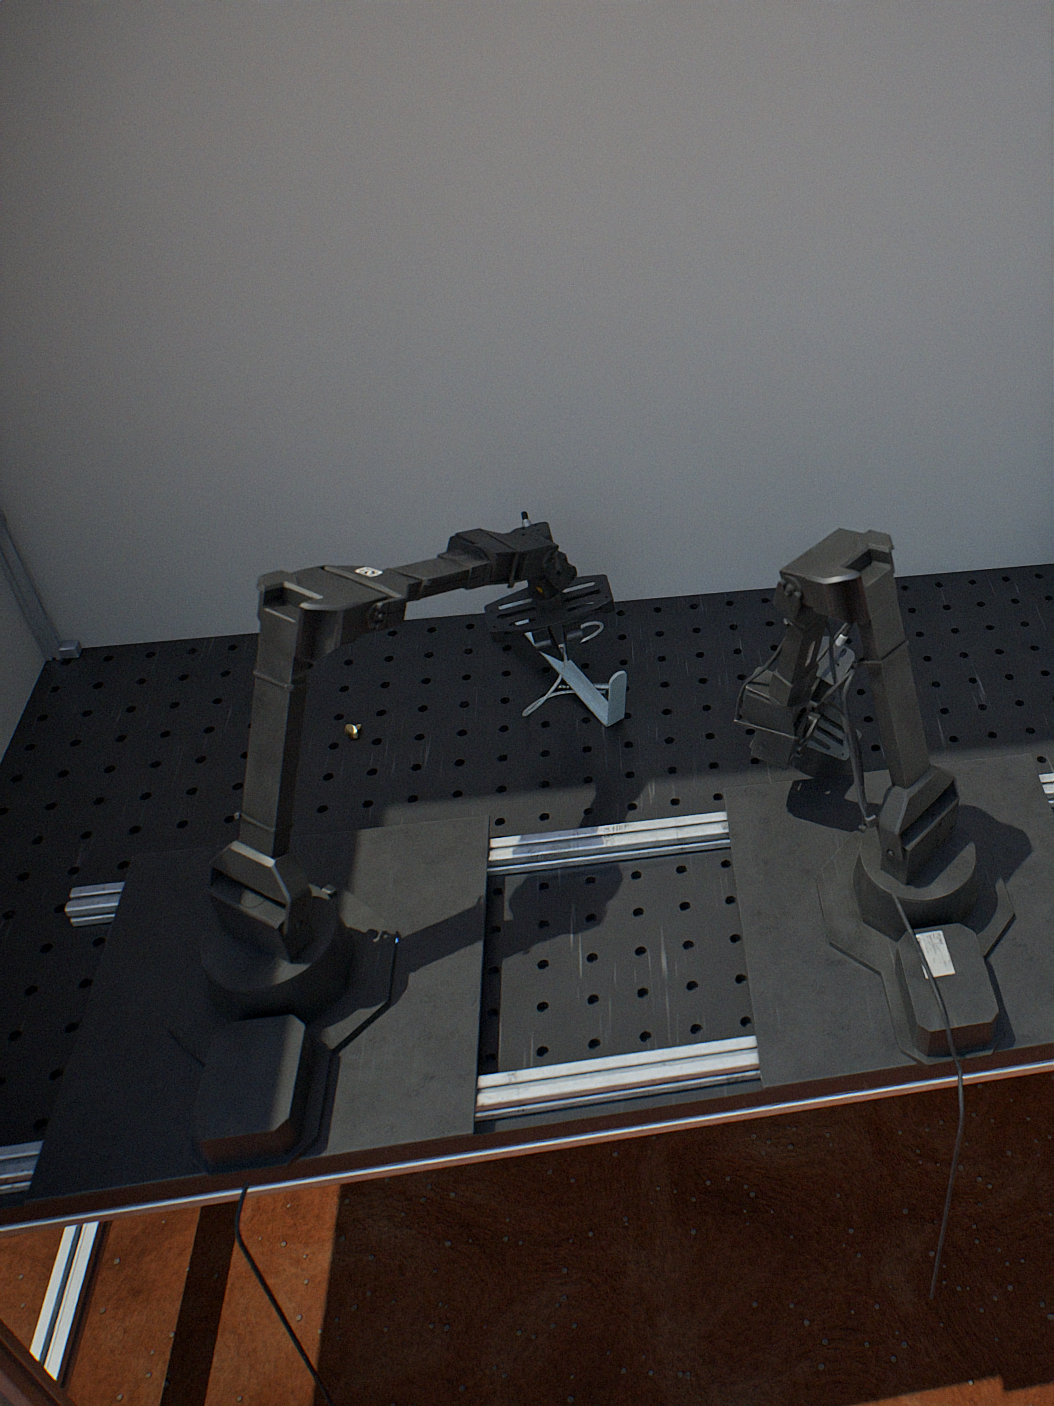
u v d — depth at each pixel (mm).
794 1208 1885
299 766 1581
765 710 1389
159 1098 1210
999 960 1369
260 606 1179
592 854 1483
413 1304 1762
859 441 1756
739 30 1395
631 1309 1769
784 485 1777
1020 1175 1938
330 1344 1719
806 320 1627
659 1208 1877
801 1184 1913
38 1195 1137
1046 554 1948
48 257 1404
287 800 1197
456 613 1806
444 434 1629
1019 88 1493
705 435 1703
